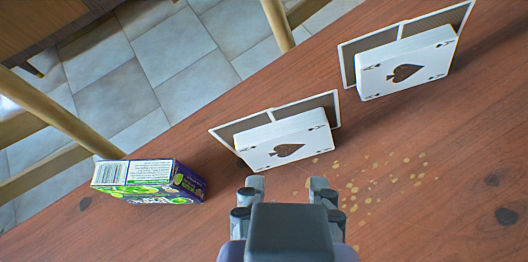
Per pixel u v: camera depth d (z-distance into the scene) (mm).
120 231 395
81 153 657
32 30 1477
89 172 1393
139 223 394
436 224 317
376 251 320
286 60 443
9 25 1429
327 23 1420
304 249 125
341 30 441
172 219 385
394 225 325
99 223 407
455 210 318
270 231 134
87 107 1555
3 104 1698
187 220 380
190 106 1412
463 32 396
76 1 1475
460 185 326
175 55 1561
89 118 1522
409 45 332
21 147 1545
